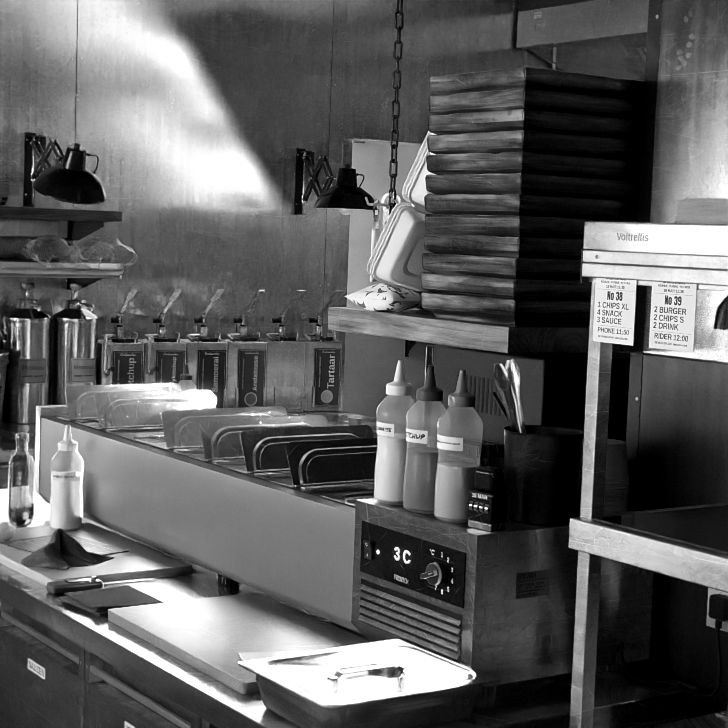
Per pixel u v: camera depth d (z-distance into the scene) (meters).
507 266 2.583
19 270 5.395
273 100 6.313
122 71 5.925
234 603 2.965
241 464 3.366
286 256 6.417
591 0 6.577
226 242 6.250
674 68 2.619
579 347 2.652
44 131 5.770
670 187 2.632
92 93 5.864
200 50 6.105
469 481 2.502
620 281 2.101
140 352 5.830
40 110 5.754
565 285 2.634
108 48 5.884
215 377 6.031
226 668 2.524
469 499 2.474
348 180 6.084
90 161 5.885
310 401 6.323
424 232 2.853
